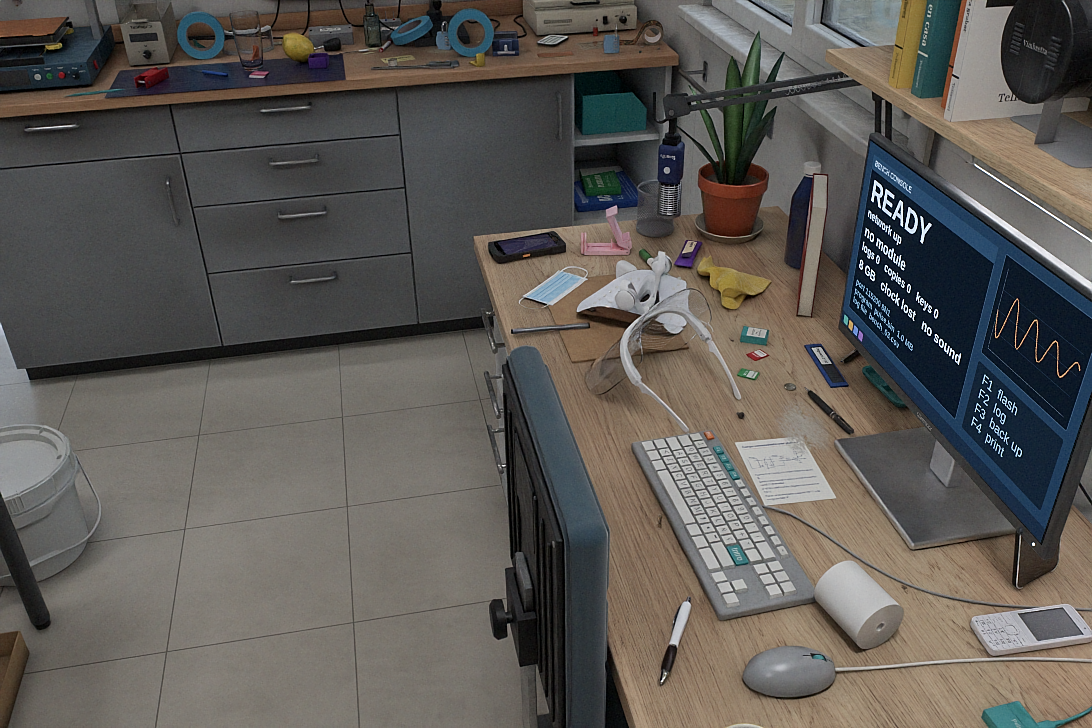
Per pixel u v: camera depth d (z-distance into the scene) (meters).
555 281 1.964
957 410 1.279
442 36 2.876
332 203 2.887
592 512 1.067
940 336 1.297
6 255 2.774
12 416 2.899
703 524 1.345
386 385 3.007
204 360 3.143
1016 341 1.142
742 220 2.079
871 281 1.460
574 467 1.132
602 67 2.792
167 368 3.106
